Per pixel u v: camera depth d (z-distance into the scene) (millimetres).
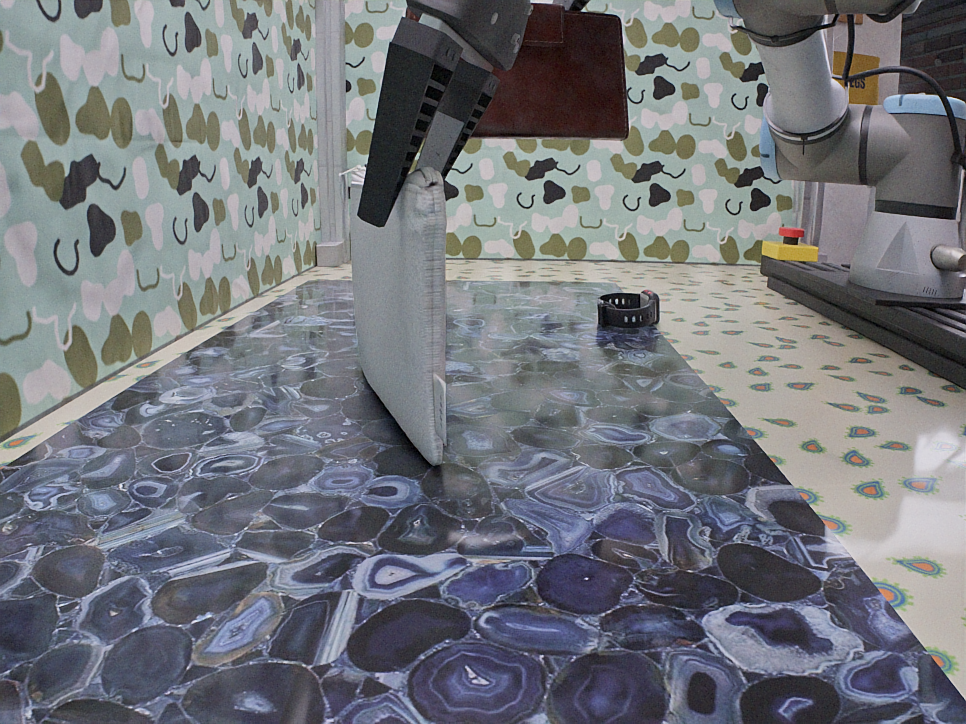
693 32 1004
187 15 567
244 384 472
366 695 189
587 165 1073
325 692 189
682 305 768
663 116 1047
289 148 896
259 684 190
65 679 182
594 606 233
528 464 349
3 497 292
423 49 265
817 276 716
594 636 217
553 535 281
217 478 326
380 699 187
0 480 310
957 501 300
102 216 464
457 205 1097
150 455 349
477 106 380
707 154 1063
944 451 360
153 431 382
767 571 251
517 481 330
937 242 606
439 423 327
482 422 406
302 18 910
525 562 261
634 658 206
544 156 1071
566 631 219
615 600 236
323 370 507
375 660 204
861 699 180
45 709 169
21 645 194
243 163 737
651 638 215
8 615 208
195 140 611
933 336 514
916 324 540
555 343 590
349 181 1087
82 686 180
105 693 179
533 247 1115
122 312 499
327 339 599
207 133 637
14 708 167
